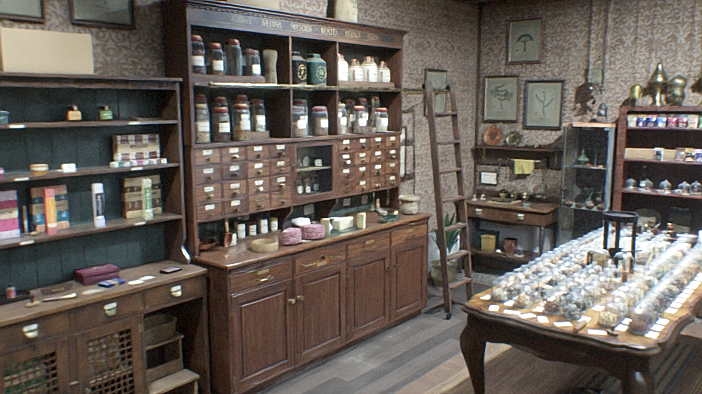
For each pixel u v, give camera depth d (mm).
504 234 6573
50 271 3209
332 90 4488
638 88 5253
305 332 4033
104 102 3345
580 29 5793
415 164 5798
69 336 2937
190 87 3485
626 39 5539
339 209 4962
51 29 3112
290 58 4069
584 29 5769
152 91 3563
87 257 3358
